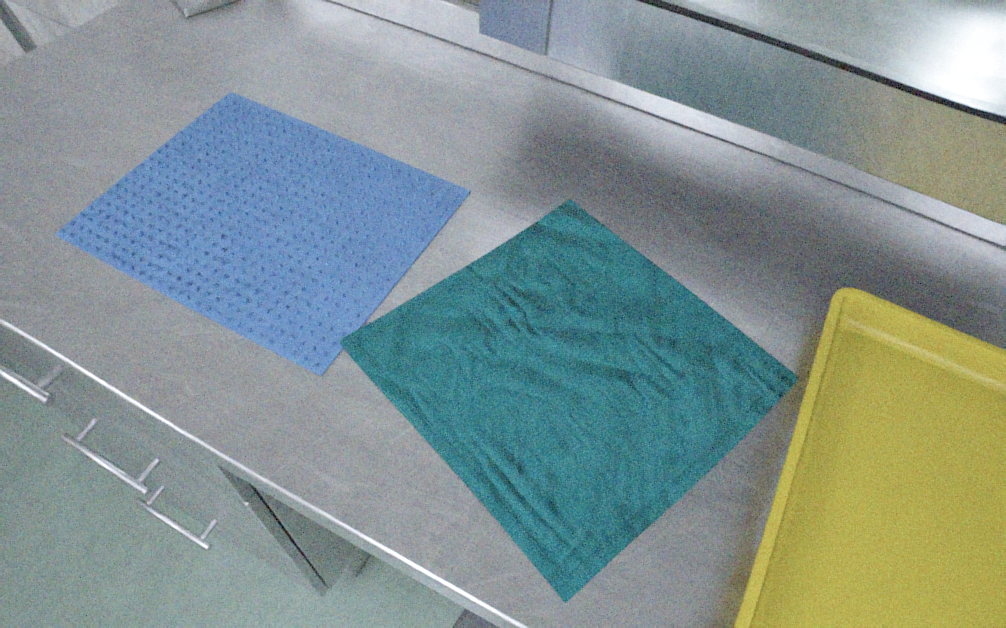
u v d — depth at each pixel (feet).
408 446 1.594
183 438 1.608
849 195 2.201
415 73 2.445
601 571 1.451
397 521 1.488
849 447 1.651
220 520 3.196
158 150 2.110
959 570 1.481
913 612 1.422
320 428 1.608
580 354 1.770
